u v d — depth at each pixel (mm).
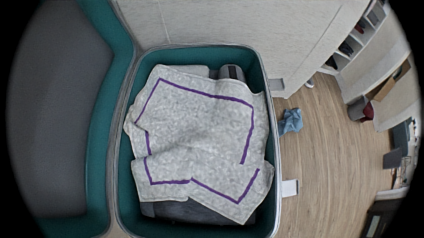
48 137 93
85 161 190
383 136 765
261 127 274
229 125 272
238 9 311
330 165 711
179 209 241
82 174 168
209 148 262
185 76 345
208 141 271
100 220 139
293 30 357
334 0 165
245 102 273
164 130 291
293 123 756
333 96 942
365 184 576
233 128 273
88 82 208
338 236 408
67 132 147
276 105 881
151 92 326
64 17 72
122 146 242
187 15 329
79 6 99
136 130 275
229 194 246
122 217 179
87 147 205
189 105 320
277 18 323
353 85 757
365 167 653
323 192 637
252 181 249
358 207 487
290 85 731
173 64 391
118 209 175
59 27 72
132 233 158
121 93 252
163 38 409
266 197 240
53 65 94
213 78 395
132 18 296
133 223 194
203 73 342
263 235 179
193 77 339
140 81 323
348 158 717
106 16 176
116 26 216
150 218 252
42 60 59
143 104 320
